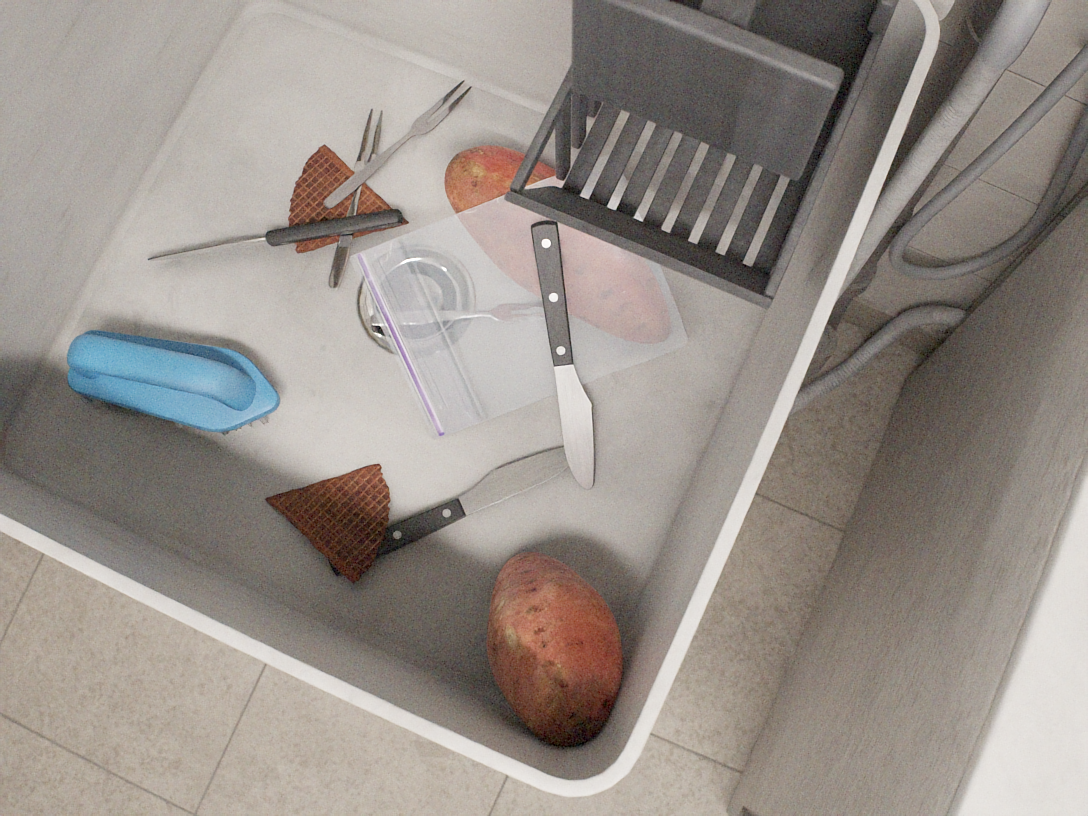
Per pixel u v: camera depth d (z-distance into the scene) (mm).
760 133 643
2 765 1500
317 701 1517
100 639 1533
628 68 638
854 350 1604
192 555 981
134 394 973
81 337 944
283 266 1033
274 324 1022
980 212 1214
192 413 969
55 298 994
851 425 1584
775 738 1359
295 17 1081
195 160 1053
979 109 959
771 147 652
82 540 747
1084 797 670
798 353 694
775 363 780
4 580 1549
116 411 1008
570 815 1487
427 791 1494
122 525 984
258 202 1045
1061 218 1154
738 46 578
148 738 1508
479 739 672
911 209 1153
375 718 1513
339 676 674
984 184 1161
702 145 1015
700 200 830
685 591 708
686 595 695
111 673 1524
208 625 665
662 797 1491
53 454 1001
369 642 964
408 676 849
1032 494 802
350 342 1019
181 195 1047
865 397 1591
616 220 773
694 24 580
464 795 1493
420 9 1000
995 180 1146
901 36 772
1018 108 1022
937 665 850
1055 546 710
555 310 950
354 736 1508
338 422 1005
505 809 1489
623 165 835
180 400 972
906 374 1597
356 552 968
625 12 588
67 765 1501
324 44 1075
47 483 994
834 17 773
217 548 985
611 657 816
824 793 1009
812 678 1304
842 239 717
